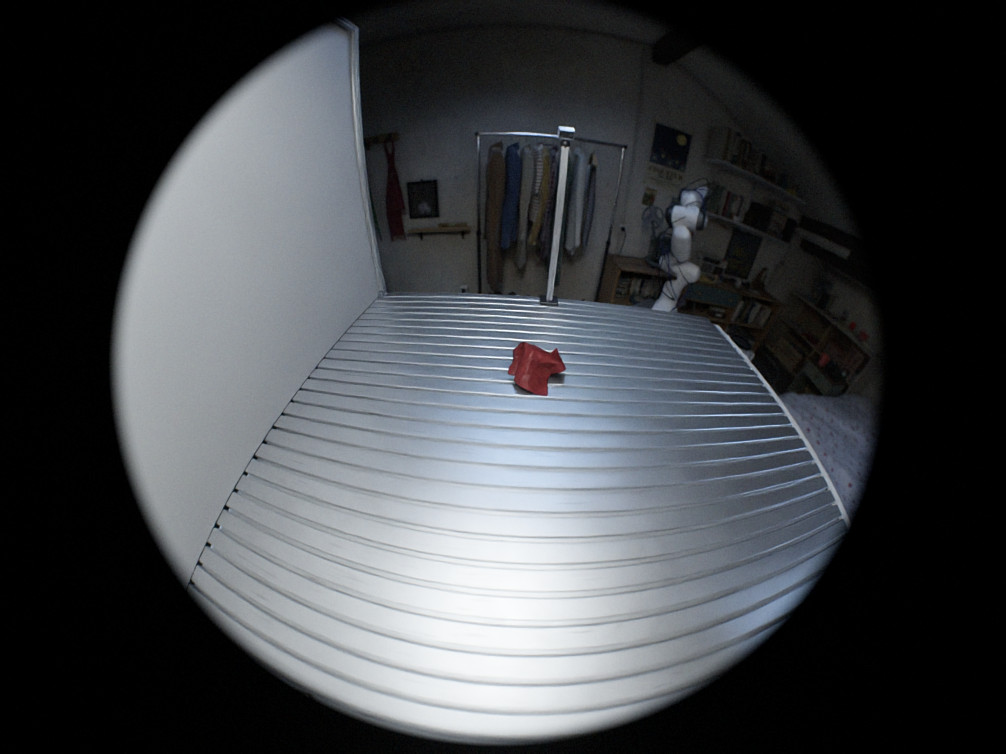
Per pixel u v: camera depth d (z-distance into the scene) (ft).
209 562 0.670
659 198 5.294
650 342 2.317
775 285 6.069
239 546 0.803
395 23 2.433
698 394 1.772
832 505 0.860
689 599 0.735
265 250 1.246
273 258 1.331
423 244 6.762
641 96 3.651
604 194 5.489
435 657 0.626
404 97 4.097
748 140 3.585
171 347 0.702
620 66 3.258
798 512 0.900
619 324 2.542
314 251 1.736
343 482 1.218
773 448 1.307
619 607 0.773
